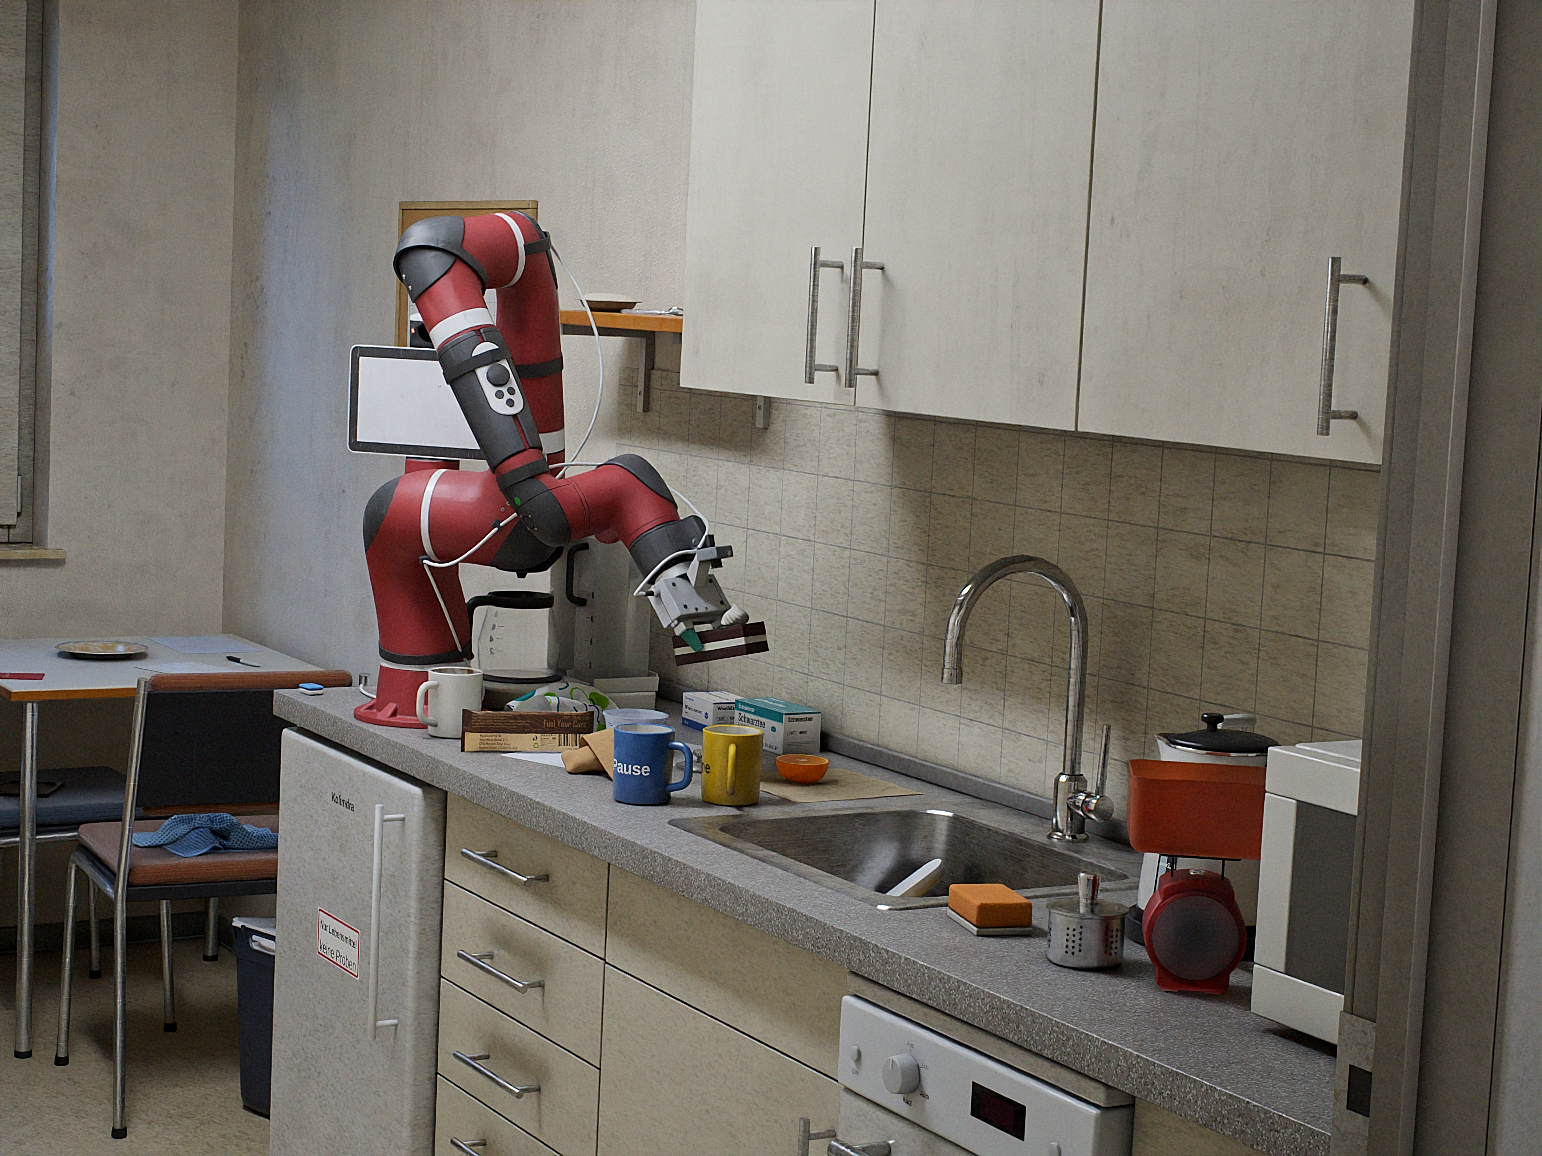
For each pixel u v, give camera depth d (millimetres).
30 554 6027
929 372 3201
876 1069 2826
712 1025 3197
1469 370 1656
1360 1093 1746
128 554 6182
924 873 3500
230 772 4951
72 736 6162
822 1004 2985
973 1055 2679
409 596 4030
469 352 3665
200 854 5048
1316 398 2629
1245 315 2717
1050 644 3544
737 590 4243
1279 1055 2462
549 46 4807
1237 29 2723
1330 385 2557
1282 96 2666
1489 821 1648
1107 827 3420
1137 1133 2512
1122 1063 2465
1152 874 2871
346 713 4125
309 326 5817
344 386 5650
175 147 6133
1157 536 3352
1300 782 2486
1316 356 2628
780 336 3492
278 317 5976
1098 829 3436
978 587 3283
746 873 3125
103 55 6027
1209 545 3268
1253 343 2707
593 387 4674
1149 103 2844
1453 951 1675
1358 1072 1748
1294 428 2657
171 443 6204
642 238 4515
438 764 3773
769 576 4158
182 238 6164
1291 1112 2287
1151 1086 2430
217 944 6163
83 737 6176
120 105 6059
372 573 4044
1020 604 3600
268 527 6043
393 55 5409
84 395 6090
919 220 3215
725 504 4272
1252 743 2844
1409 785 1688
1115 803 3430
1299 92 2645
